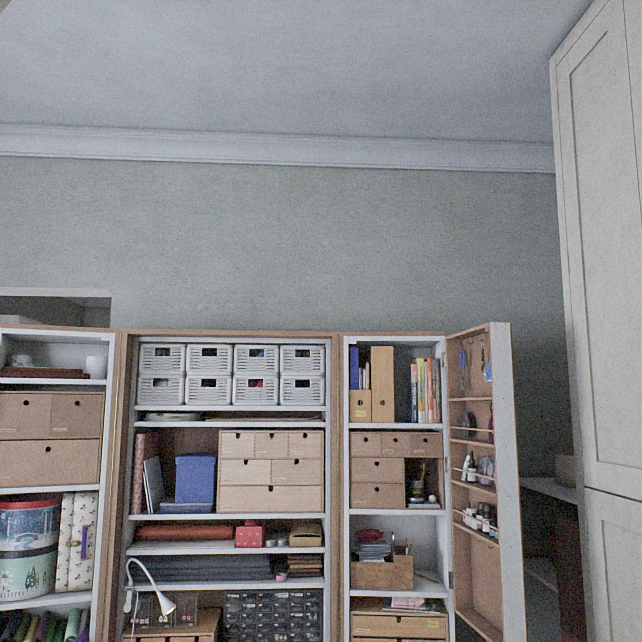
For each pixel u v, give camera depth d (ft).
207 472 7.141
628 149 5.316
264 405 7.304
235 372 7.368
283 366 7.405
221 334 7.093
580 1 6.036
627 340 5.324
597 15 5.900
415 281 8.999
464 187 9.310
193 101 8.019
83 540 6.565
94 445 6.746
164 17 6.302
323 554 7.431
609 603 5.566
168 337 7.338
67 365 7.581
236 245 8.906
